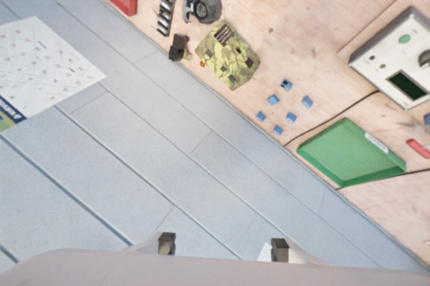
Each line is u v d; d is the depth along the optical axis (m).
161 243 0.135
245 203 0.574
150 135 0.563
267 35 0.484
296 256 0.122
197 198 0.529
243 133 0.685
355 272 0.091
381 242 0.686
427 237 0.619
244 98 0.659
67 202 0.426
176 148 0.573
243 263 0.096
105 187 0.465
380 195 0.613
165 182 0.519
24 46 0.546
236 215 0.546
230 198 0.562
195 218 0.505
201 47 0.473
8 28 0.553
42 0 0.639
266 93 0.598
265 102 0.622
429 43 0.300
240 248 0.510
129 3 0.613
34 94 0.499
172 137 0.584
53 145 0.466
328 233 0.624
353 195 0.675
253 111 0.675
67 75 0.553
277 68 0.526
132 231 0.444
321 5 0.389
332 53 0.433
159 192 0.505
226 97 0.702
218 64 0.488
